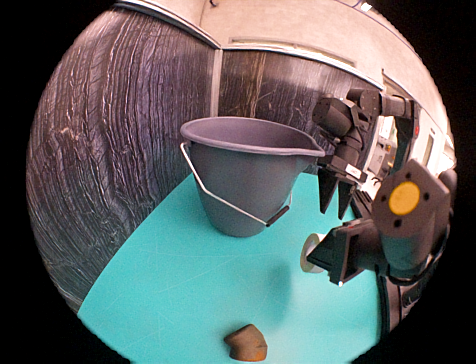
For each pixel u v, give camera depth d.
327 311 0.183
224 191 0.262
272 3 0.830
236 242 0.368
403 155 0.238
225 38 1.283
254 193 0.256
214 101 0.665
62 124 0.089
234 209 0.286
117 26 0.083
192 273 0.273
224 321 0.183
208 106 0.660
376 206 0.073
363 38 0.715
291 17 0.923
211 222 0.377
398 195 0.056
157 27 0.185
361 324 0.111
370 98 0.181
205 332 0.154
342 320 0.148
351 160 0.228
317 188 0.640
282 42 1.200
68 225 0.118
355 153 0.225
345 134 0.234
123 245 0.283
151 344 0.089
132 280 0.210
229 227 0.336
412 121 0.164
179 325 0.155
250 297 0.237
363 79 0.424
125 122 0.252
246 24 1.120
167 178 0.481
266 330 0.166
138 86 0.247
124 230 0.294
